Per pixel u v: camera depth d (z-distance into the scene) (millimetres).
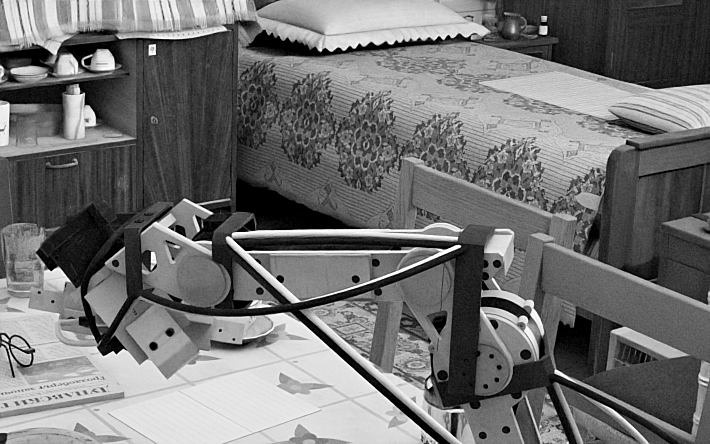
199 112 4396
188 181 4439
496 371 1124
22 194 4102
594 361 3545
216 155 4476
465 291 1112
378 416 1727
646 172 3461
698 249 3314
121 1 4129
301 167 4466
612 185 3405
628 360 3361
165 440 1637
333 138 4333
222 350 1901
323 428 1689
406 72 4533
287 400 1757
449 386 1135
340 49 4937
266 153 4616
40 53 4489
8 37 3958
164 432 1657
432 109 4031
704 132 3547
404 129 4078
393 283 1134
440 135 3963
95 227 1204
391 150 4123
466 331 1119
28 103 4511
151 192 4368
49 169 4135
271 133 4579
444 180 2366
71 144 4199
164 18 4225
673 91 3903
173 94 4322
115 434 1648
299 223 4910
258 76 4654
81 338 1917
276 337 1952
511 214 2246
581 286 2000
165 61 4274
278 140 4548
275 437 1661
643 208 3504
